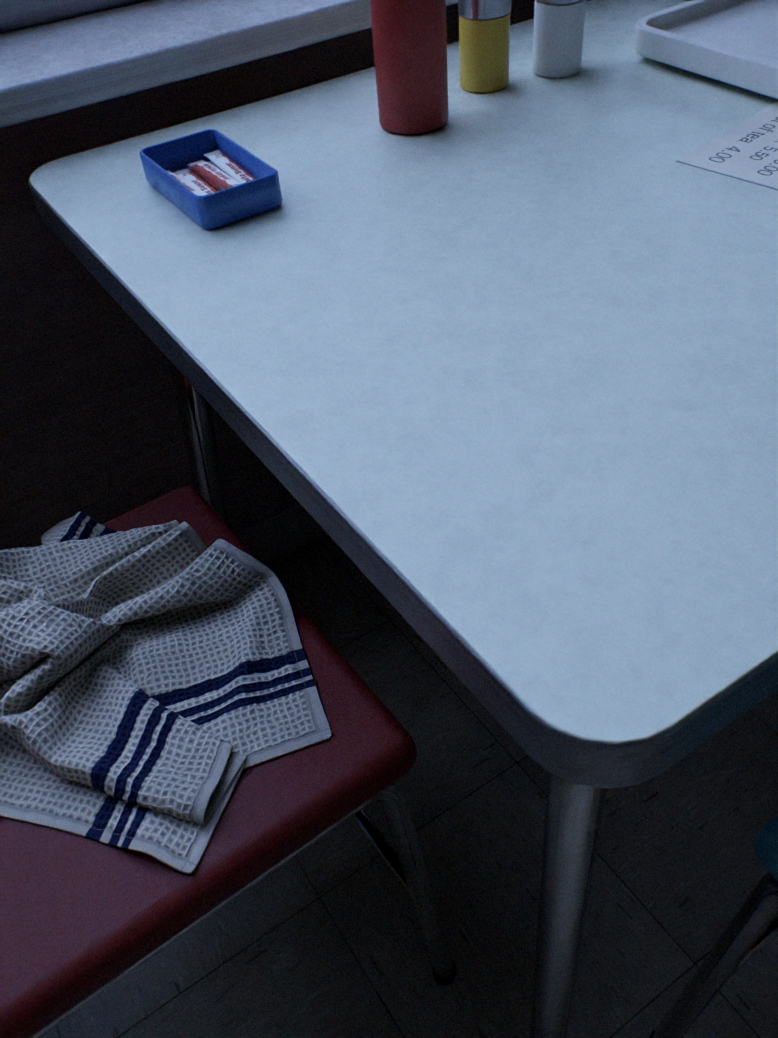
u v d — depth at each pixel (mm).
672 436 496
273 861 636
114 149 840
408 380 550
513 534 450
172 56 855
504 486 476
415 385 546
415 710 1252
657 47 880
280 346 586
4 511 1159
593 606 413
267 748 674
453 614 415
